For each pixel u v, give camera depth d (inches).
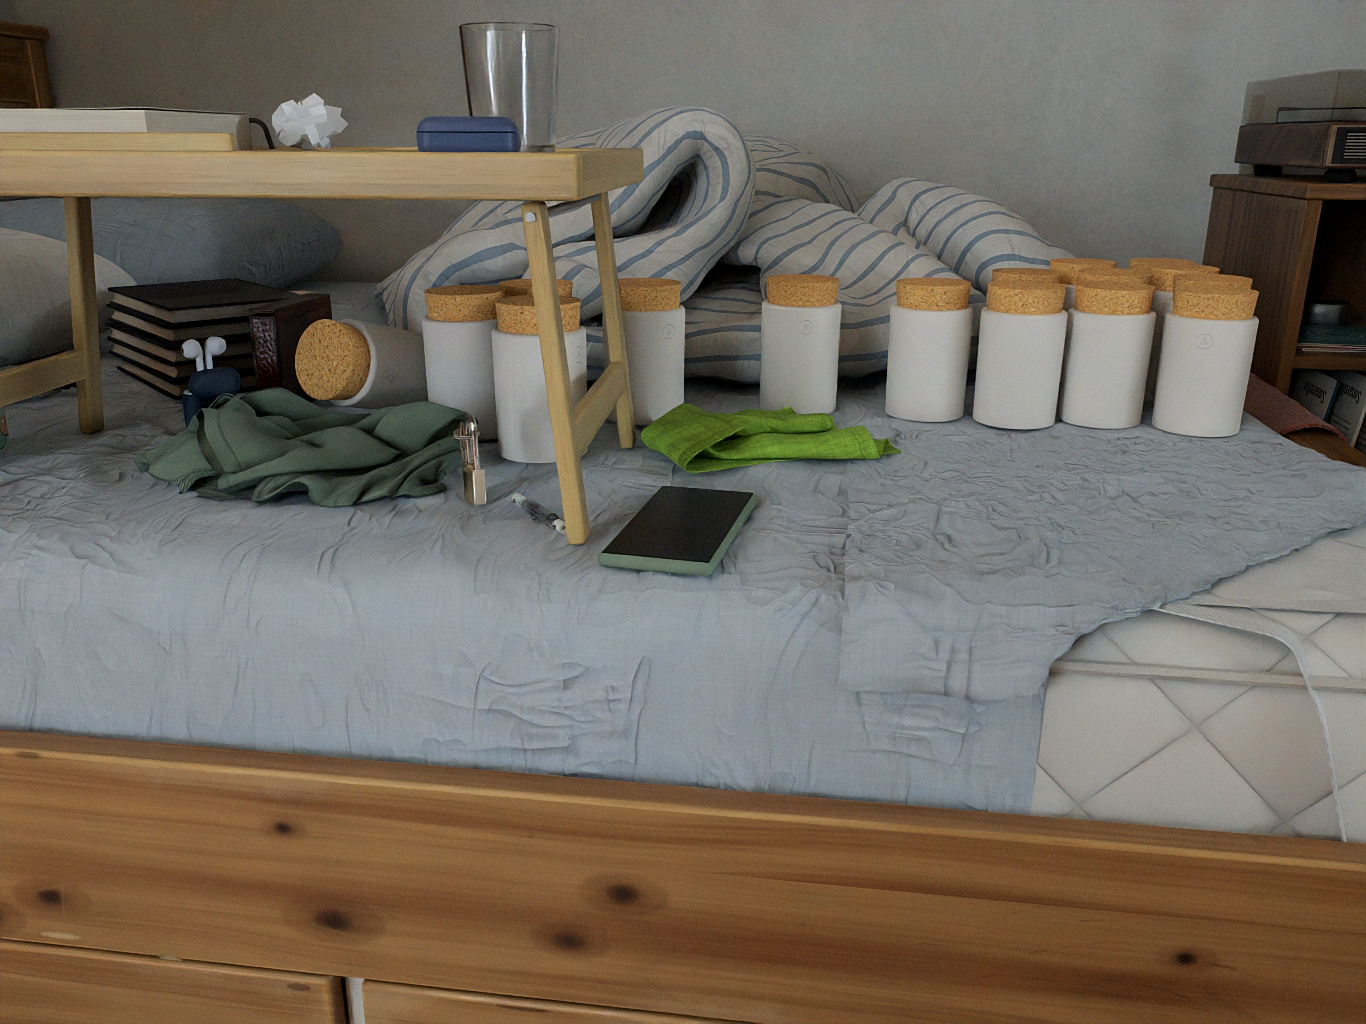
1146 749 25.04
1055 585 25.03
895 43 73.52
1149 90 72.21
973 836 24.79
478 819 26.57
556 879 26.78
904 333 40.30
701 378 48.37
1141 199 74.31
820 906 25.94
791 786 26.58
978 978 25.93
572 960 27.47
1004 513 30.09
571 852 26.48
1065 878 24.78
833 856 25.47
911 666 24.95
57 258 48.94
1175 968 25.08
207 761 27.49
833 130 75.75
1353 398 62.59
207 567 27.83
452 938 27.80
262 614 27.29
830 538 28.92
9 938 30.00
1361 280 72.96
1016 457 35.94
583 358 35.15
